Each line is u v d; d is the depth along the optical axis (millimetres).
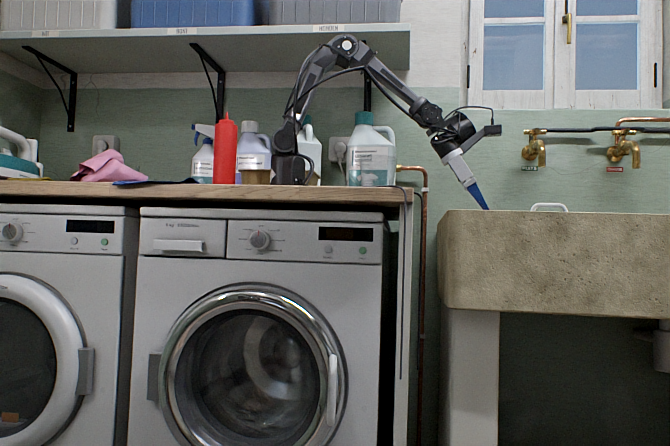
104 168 1415
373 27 1599
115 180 1428
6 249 1436
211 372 1722
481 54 2042
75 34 1721
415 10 1925
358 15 1631
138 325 1380
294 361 1742
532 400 1796
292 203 1378
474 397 1337
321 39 1668
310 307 1336
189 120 2009
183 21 1702
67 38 1732
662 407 1743
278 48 1752
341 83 1943
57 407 1349
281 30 1635
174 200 1410
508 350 1814
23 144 1690
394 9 1631
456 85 1889
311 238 1333
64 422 1371
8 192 1394
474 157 1867
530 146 1763
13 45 1808
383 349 1520
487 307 1293
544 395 1792
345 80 1941
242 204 1453
